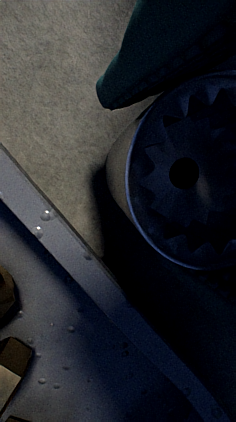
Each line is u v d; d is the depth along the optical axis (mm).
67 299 95
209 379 115
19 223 87
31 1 75
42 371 101
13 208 57
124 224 94
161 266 99
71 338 99
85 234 93
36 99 81
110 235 94
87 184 89
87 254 61
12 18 75
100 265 62
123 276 98
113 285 63
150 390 110
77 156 86
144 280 100
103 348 102
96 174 88
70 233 59
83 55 80
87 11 77
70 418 108
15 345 85
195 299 104
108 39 79
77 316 97
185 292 103
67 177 88
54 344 99
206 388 75
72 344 100
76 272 62
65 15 77
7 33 76
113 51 80
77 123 84
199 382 74
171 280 101
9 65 78
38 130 83
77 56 80
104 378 105
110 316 65
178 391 111
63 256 60
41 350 99
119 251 96
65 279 93
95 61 81
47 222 58
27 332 96
